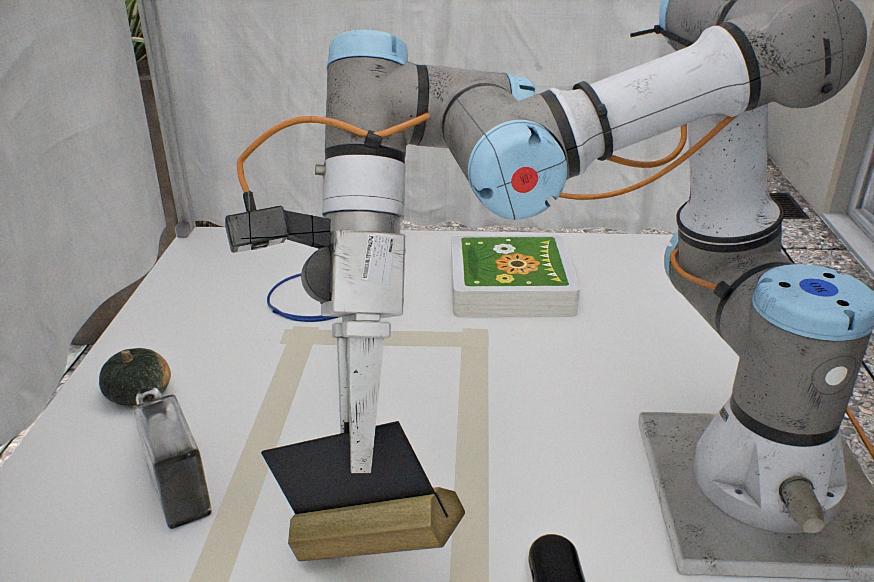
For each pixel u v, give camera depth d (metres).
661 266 1.119
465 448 0.787
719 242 0.682
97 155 0.985
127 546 0.680
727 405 0.697
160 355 0.860
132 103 1.090
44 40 0.880
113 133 1.005
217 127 1.164
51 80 0.898
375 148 0.576
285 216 0.568
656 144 1.153
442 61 1.117
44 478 0.753
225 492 0.736
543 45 1.092
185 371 0.904
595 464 0.766
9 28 0.815
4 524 0.703
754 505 0.665
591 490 0.736
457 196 1.228
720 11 0.564
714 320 0.697
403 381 0.885
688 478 0.724
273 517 0.709
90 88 0.955
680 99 0.518
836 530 0.669
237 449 0.788
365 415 0.566
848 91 2.746
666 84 0.517
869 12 2.611
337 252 0.562
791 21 0.501
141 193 1.089
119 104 1.017
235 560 0.666
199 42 1.102
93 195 0.991
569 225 1.225
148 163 1.163
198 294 1.057
